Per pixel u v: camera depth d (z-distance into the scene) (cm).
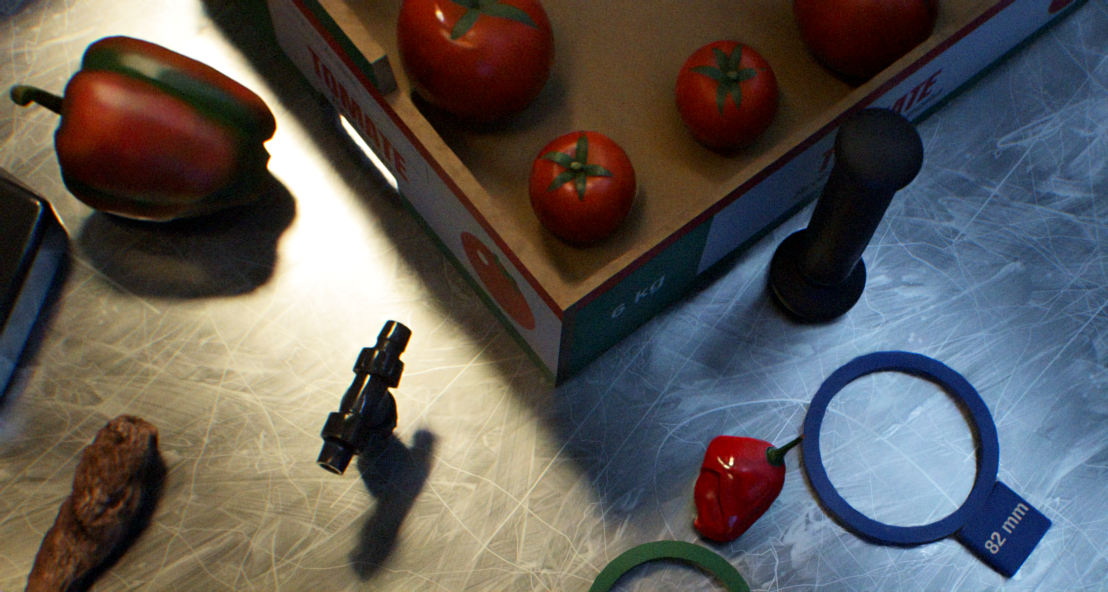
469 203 62.8
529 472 69.7
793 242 73.1
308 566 67.1
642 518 69.9
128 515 64.8
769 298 73.7
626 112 74.6
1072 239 77.1
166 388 68.2
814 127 65.7
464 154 72.7
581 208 68.7
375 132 67.6
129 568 65.9
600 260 72.4
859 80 77.0
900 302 74.7
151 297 69.1
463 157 72.7
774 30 77.0
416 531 68.2
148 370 68.2
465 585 67.9
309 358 69.5
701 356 72.4
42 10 71.9
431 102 70.4
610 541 69.4
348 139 72.6
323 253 70.9
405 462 68.9
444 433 69.5
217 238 70.3
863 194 62.5
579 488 69.8
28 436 66.7
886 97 69.0
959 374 73.5
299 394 69.0
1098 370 75.4
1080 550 72.8
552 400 70.7
